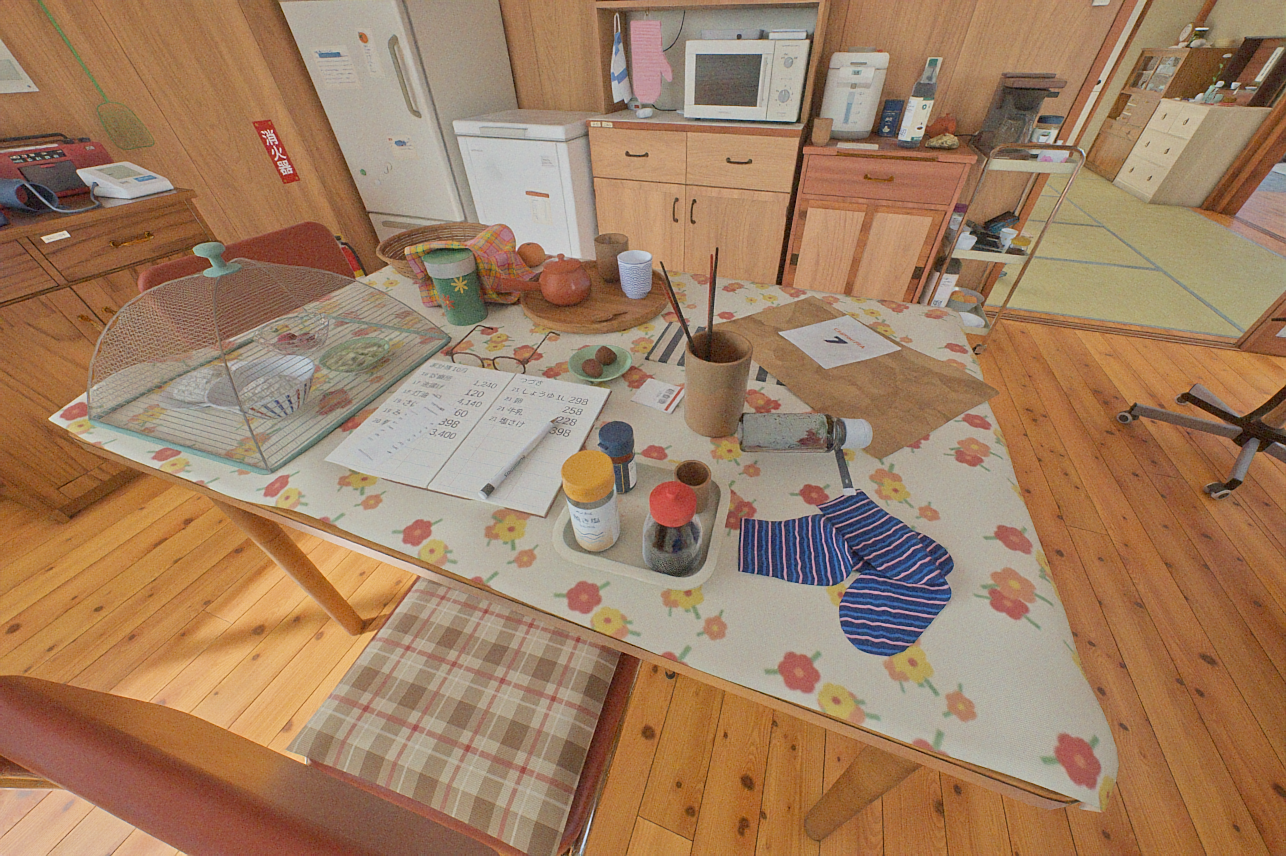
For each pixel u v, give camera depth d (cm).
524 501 48.5
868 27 175.7
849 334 77.9
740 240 197.9
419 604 61.7
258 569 118.5
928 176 162.7
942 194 164.6
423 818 33.2
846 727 34.0
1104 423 163.7
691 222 196.3
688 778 84.6
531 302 86.5
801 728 90.8
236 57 172.9
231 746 32.7
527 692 53.3
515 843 44.1
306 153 202.5
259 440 57.5
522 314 84.3
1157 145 393.2
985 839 78.1
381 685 53.9
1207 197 375.0
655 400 63.3
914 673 36.0
